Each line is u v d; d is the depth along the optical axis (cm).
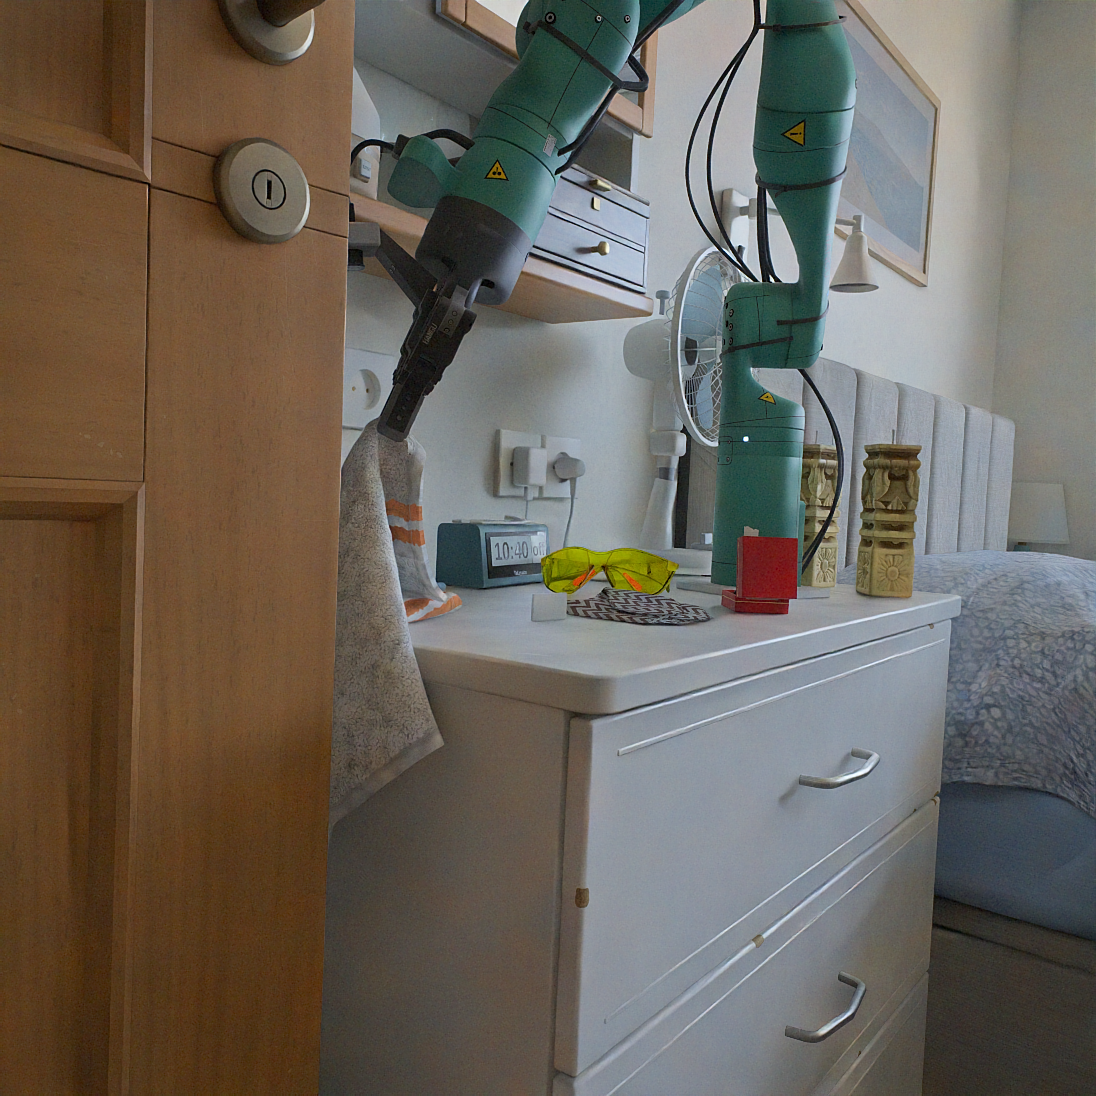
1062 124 305.1
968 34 268.1
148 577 48.1
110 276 45.8
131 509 47.1
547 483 129.3
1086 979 124.1
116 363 46.3
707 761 70.2
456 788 63.9
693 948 70.4
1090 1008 123.8
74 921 47.6
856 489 187.3
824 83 90.9
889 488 112.9
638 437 148.3
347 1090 70.6
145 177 46.5
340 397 55.3
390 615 64.6
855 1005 89.8
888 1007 109.7
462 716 63.5
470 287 68.9
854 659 93.4
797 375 163.7
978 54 277.1
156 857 49.4
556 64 70.1
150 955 49.6
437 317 66.4
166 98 47.1
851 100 93.1
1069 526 305.6
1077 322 303.4
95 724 47.4
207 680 50.7
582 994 59.0
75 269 44.7
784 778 81.7
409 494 70.9
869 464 115.0
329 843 69.5
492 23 93.9
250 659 52.4
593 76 71.4
